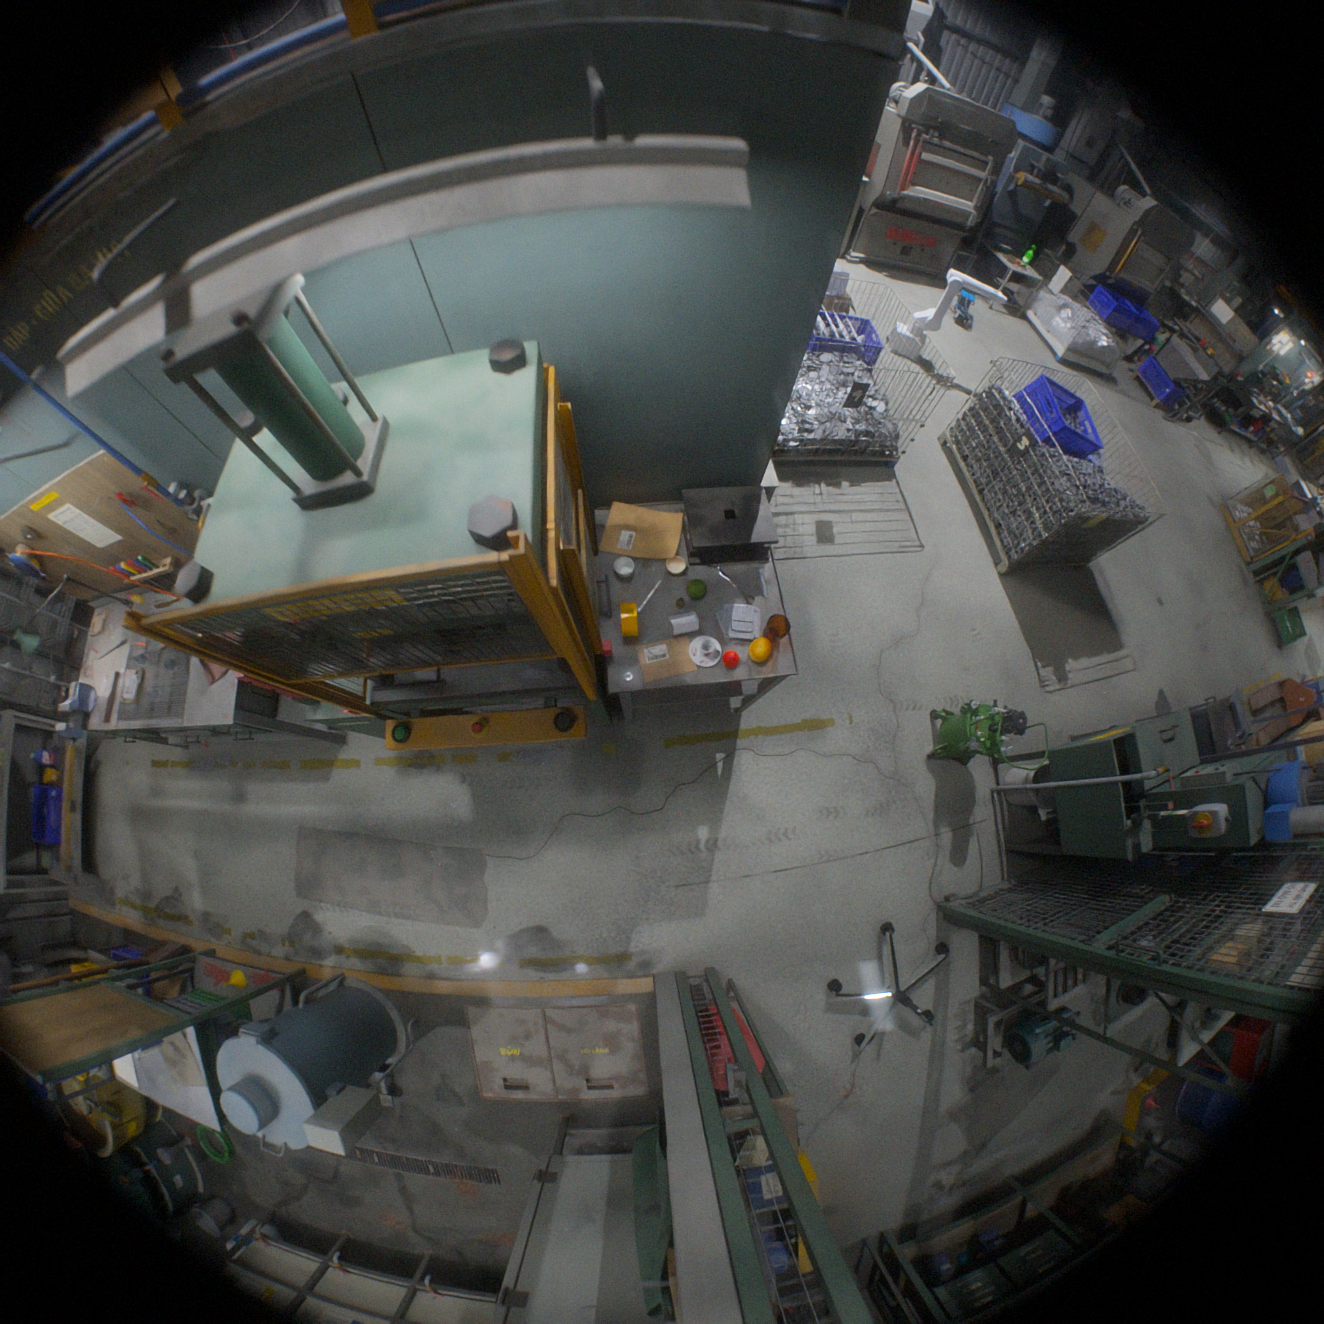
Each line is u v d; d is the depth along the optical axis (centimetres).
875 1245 123.5
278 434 57.7
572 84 41.4
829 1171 149.1
